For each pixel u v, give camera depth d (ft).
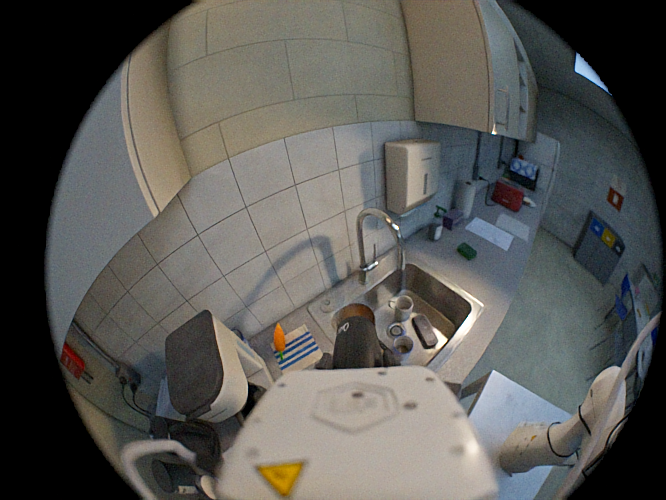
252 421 0.184
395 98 1.653
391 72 1.394
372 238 2.711
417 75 1.483
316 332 2.202
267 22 0.463
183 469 0.635
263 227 1.638
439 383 0.276
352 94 1.385
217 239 1.389
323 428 0.180
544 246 6.915
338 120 1.494
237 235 1.503
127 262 0.808
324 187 1.825
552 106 3.316
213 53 0.455
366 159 1.935
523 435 0.756
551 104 3.283
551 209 6.969
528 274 5.882
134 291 0.930
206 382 0.825
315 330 2.222
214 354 0.971
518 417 1.018
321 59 0.989
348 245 2.481
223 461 1.007
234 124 0.992
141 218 0.297
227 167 1.149
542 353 3.640
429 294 2.831
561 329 3.874
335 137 1.577
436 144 1.978
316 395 0.267
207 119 0.826
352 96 1.400
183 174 0.761
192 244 1.241
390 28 0.932
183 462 0.788
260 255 1.760
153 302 1.122
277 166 1.417
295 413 0.211
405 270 2.944
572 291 4.699
